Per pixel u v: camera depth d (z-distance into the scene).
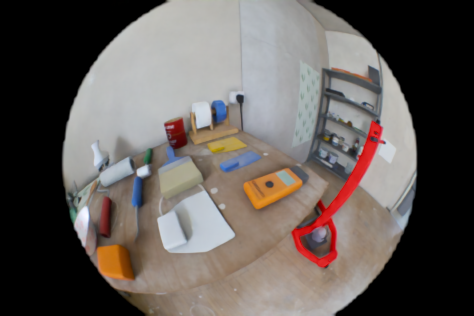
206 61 0.365
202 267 0.109
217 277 0.098
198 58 0.336
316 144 1.659
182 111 0.449
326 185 0.228
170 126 0.342
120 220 0.134
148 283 0.054
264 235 0.155
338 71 0.633
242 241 0.148
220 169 0.294
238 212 0.193
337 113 1.223
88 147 0.158
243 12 0.194
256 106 0.657
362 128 0.905
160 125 0.418
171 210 0.186
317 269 0.460
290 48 0.493
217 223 0.173
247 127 0.706
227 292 0.414
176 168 0.257
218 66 0.409
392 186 0.427
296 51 0.529
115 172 0.214
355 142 1.002
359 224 0.628
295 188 0.212
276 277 0.500
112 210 0.145
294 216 0.177
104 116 0.192
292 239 0.757
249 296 0.382
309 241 0.676
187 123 0.494
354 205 0.857
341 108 1.119
